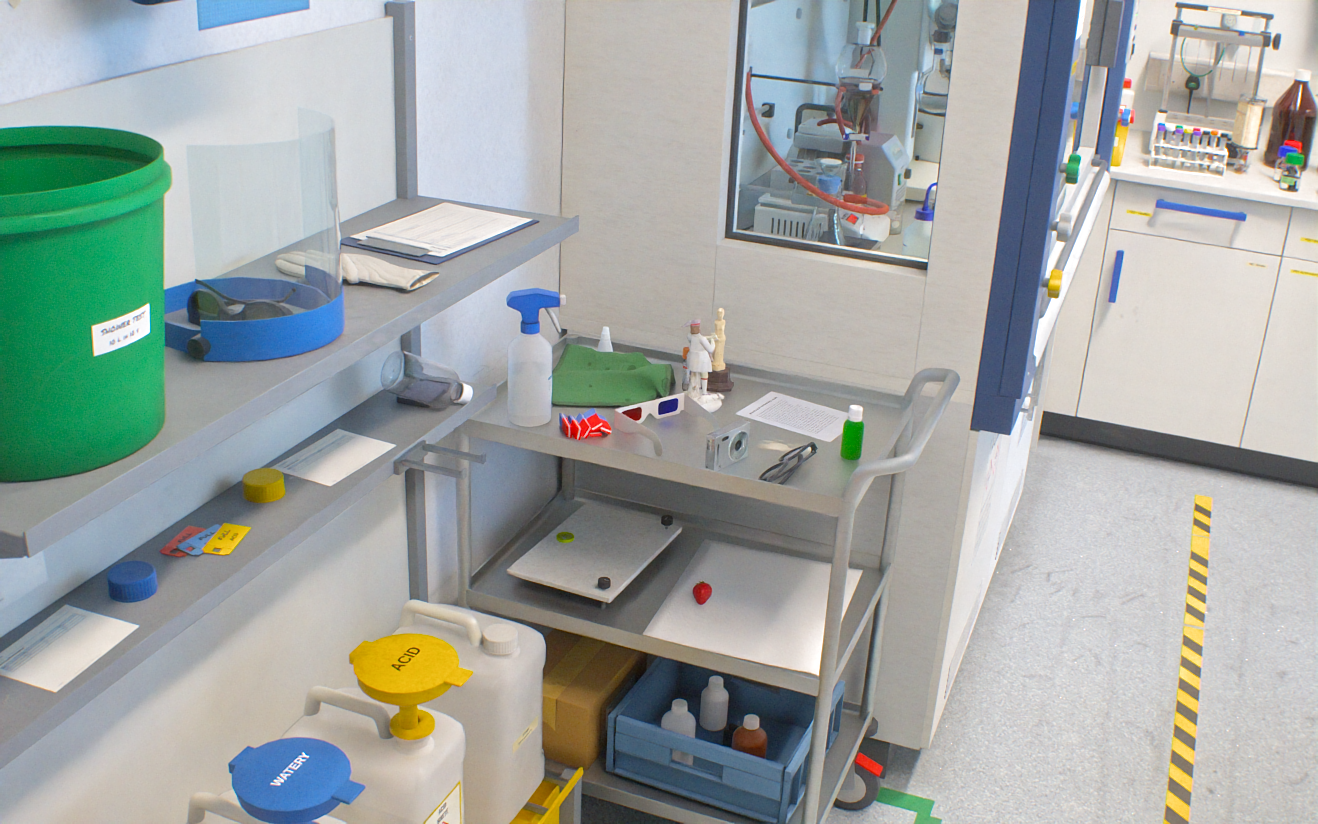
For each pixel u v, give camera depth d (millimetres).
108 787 1620
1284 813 2698
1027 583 3519
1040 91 2162
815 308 2445
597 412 2310
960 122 2229
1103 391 4183
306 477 1779
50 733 1507
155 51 1484
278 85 1678
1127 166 3968
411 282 1603
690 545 2565
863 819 2656
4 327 1064
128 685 1624
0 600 1397
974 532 2686
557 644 2581
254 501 1710
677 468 2098
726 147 2418
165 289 1505
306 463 1816
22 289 1055
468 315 2305
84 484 1135
